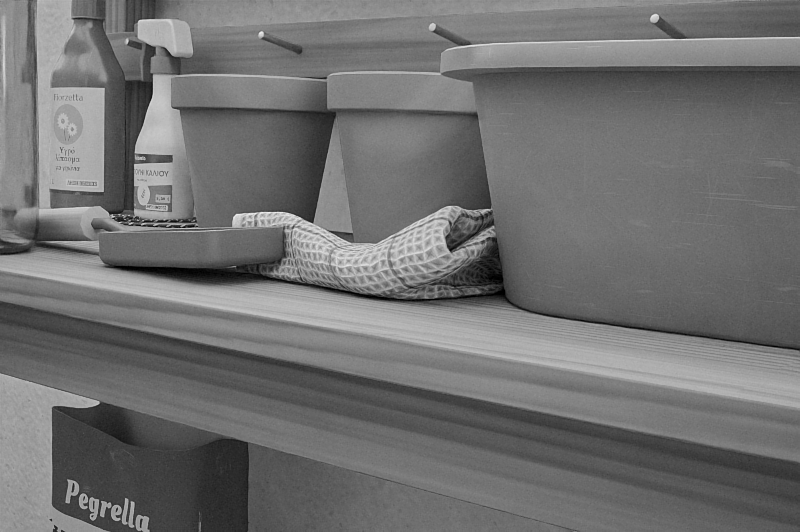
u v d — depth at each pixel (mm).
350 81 860
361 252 647
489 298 662
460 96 840
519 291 614
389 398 571
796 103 492
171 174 1145
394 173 863
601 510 500
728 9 844
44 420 1578
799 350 520
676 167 533
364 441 584
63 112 1220
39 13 1514
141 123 1341
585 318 583
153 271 737
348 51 1079
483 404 536
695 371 464
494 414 532
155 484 1092
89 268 741
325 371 597
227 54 1182
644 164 542
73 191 1221
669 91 526
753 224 517
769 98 499
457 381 498
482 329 552
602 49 524
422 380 510
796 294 512
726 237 526
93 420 1260
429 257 610
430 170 858
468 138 860
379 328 544
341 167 1198
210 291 652
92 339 722
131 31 1314
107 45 1222
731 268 528
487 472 537
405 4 1129
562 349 505
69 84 1211
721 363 484
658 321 557
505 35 968
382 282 627
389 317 579
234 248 673
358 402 585
